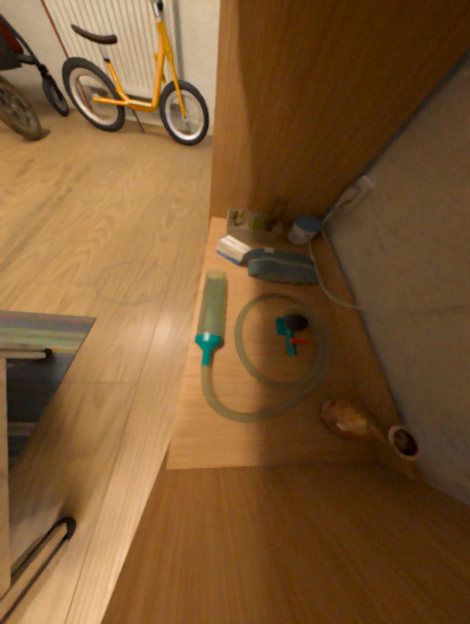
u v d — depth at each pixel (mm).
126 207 721
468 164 243
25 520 273
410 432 196
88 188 753
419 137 311
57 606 239
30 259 524
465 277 231
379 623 103
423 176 297
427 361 259
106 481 307
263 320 380
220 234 515
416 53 251
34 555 221
